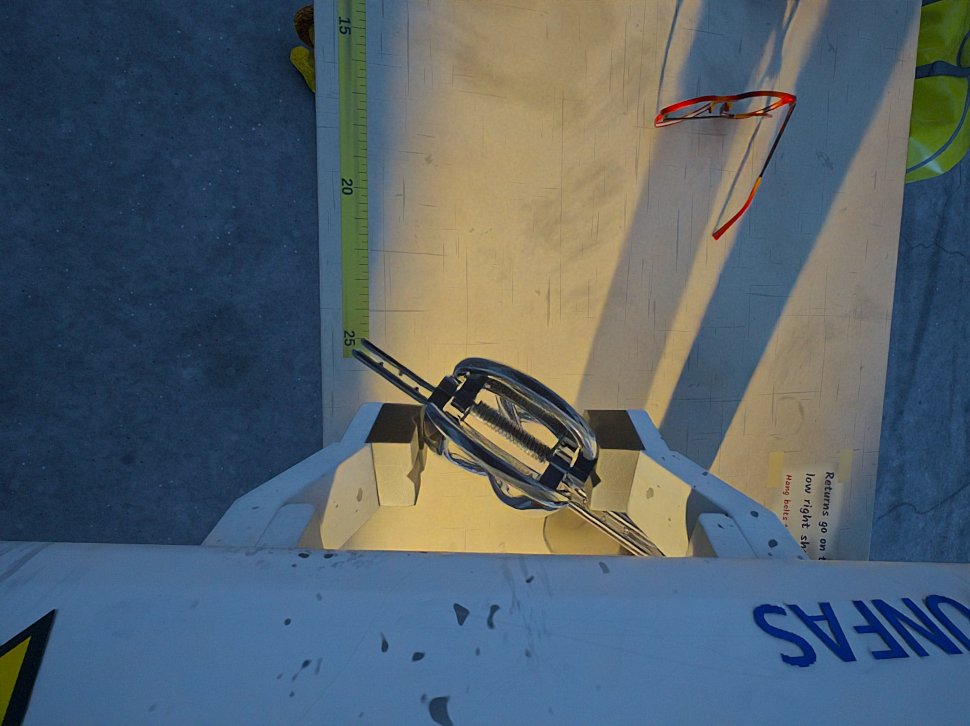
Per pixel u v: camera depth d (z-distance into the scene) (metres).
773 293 0.426
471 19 0.343
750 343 0.425
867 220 0.442
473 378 0.081
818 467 0.457
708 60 0.389
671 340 0.407
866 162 0.435
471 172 0.354
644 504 0.084
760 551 0.060
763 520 0.065
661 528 0.081
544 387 0.072
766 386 0.434
